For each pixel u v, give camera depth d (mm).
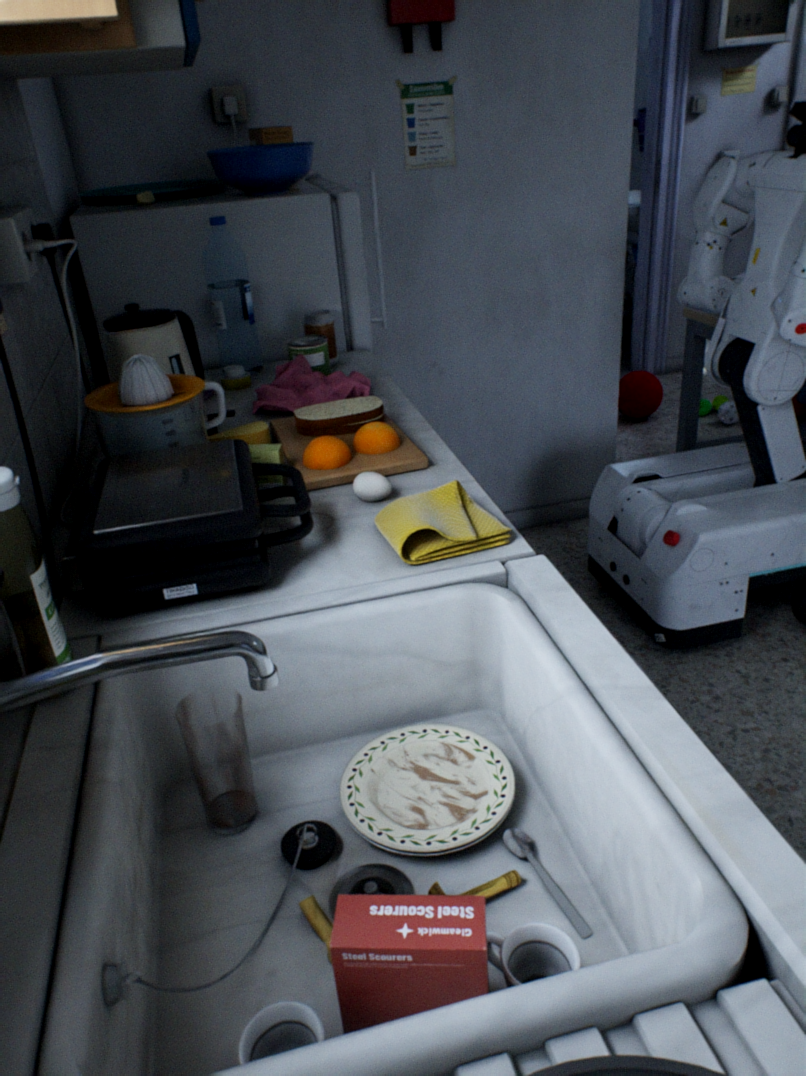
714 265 2238
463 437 2810
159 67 1514
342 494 1233
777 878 595
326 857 845
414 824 877
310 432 1400
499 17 2296
